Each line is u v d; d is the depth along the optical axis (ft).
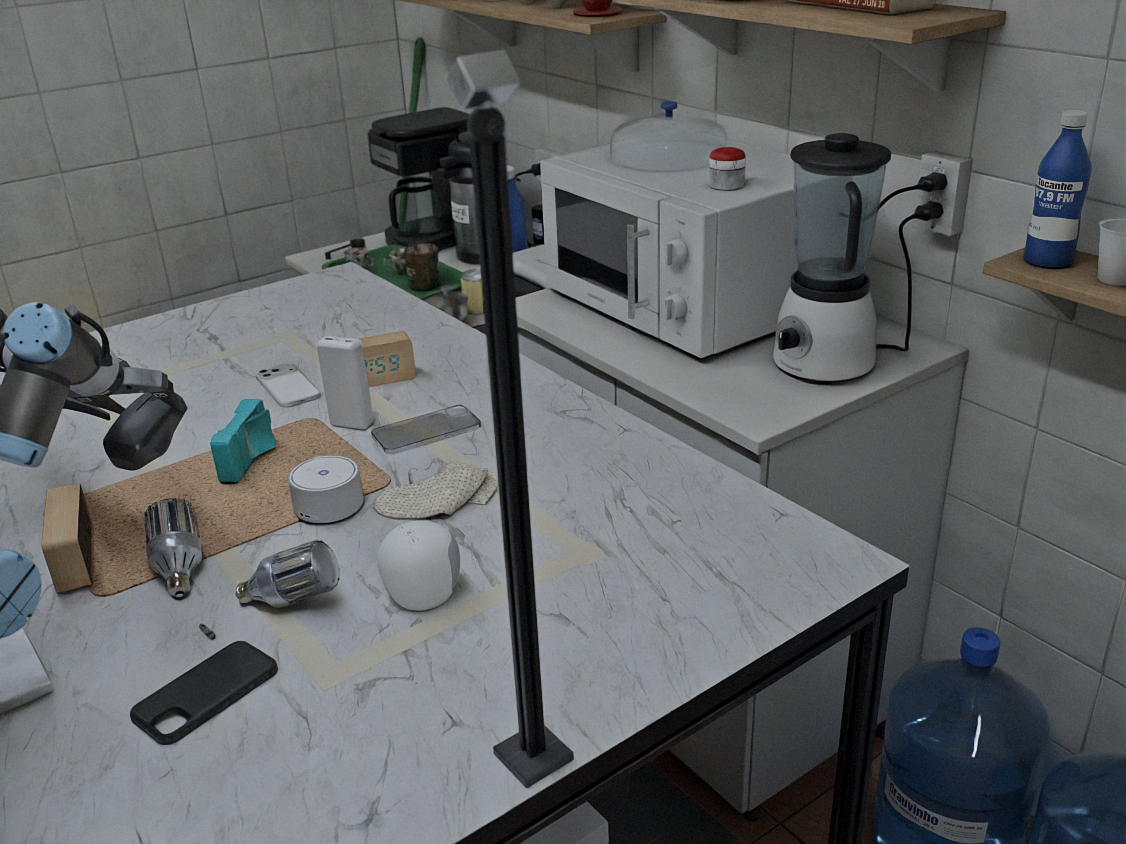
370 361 6.067
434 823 3.407
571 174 6.553
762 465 5.475
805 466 5.688
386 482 5.201
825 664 6.578
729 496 4.992
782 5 5.839
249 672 4.005
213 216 10.020
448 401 5.944
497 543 4.736
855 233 5.304
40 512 5.111
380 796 3.512
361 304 7.236
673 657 4.041
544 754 3.590
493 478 5.172
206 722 3.840
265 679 4.008
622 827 6.059
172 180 9.681
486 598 4.397
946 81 5.783
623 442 5.470
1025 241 5.700
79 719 3.880
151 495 5.183
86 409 4.589
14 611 3.646
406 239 9.408
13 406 3.641
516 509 3.115
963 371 6.270
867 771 5.025
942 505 6.707
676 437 5.976
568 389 6.013
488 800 3.479
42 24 8.633
